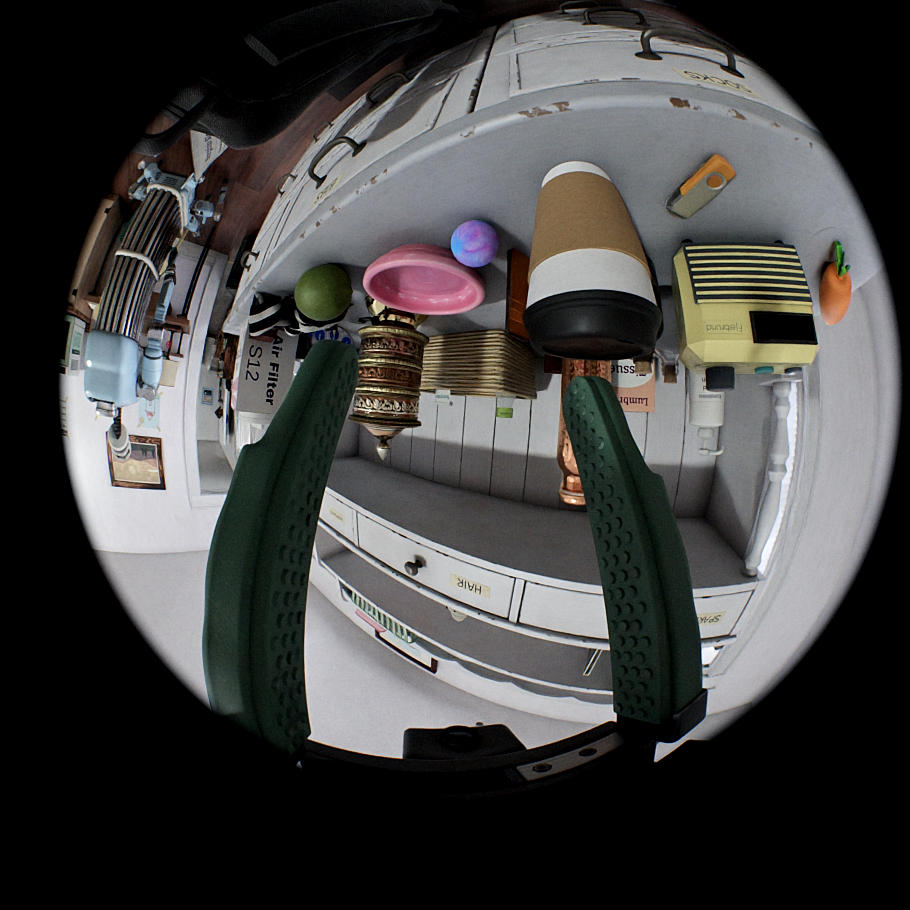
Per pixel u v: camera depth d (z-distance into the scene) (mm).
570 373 342
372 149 176
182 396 1057
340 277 218
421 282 261
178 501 887
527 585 298
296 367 679
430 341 505
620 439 58
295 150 625
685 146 64
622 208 91
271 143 526
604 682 261
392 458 825
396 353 299
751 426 274
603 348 111
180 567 608
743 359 111
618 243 83
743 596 137
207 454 2975
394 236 189
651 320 84
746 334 103
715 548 260
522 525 467
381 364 292
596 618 241
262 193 814
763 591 261
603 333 83
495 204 149
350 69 97
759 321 96
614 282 80
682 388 465
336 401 56
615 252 83
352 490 550
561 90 67
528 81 98
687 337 139
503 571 316
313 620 947
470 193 139
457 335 475
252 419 494
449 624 516
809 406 306
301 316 279
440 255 189
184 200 381
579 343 108
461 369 451
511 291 191
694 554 267
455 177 125
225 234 1024
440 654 542
